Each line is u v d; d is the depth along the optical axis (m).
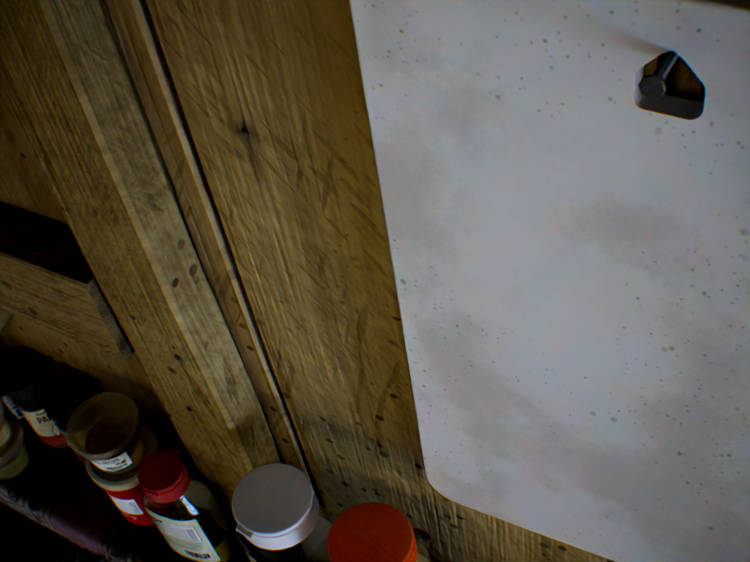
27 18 0.473
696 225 0.394
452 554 0.818
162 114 0.550
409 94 0.422
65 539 1.087
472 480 0.641
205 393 0.709
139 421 0.950
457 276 0.496
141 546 0.913
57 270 0.678
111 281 0.648
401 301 0.535
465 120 0.417
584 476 0.572
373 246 0.548
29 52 0.495
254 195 0.567
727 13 0.319
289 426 0.784
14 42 0.495
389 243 0.504
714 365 0.448
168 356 0.693
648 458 0.527
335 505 0.861
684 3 0.325
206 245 0.634
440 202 0.462
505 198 0.439
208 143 0.551
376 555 0.649
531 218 0.440
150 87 0.537
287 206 0.559
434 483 0.670
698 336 0.440
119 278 0.639
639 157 0.384
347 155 0.500
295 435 0.797
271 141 0.522
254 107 0.508
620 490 0.564
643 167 0.387
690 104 0.366
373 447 0.736
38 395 0.933
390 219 0.490
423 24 0.390
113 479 0.867
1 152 0.681
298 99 0.486
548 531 0.642
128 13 0.498
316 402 0.726
